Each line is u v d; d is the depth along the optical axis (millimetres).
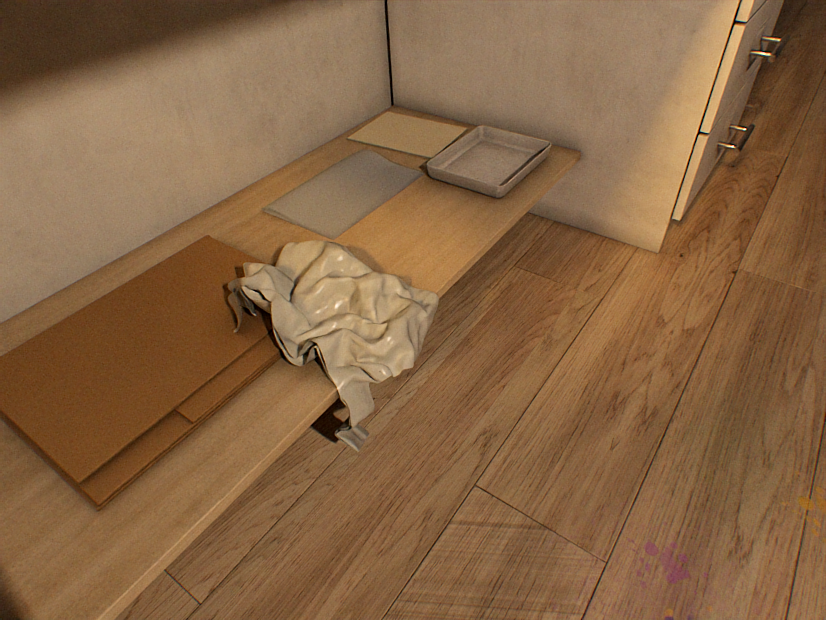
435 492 717
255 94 966
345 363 652
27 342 682
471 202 931
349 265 728
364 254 829
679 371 858
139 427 579
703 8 818
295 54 1005
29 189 727
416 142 1104
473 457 754
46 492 545
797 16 2274
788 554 643
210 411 605
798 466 728
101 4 716
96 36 725
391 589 628
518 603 612
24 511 531
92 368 645
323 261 713
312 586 633
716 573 629
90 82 740
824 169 1315
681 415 795
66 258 800
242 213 929
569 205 1144
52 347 674
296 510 704
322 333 666
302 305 696
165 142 860
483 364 882
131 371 639
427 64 1152
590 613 602
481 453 758
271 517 699
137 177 843
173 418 597
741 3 792
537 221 1188
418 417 808
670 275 1036
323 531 682
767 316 943
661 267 1055
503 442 772
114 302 735
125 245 868
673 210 1064
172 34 807
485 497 709
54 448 562
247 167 1010
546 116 1061
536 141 1046
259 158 1025
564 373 863
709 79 865
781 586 617
